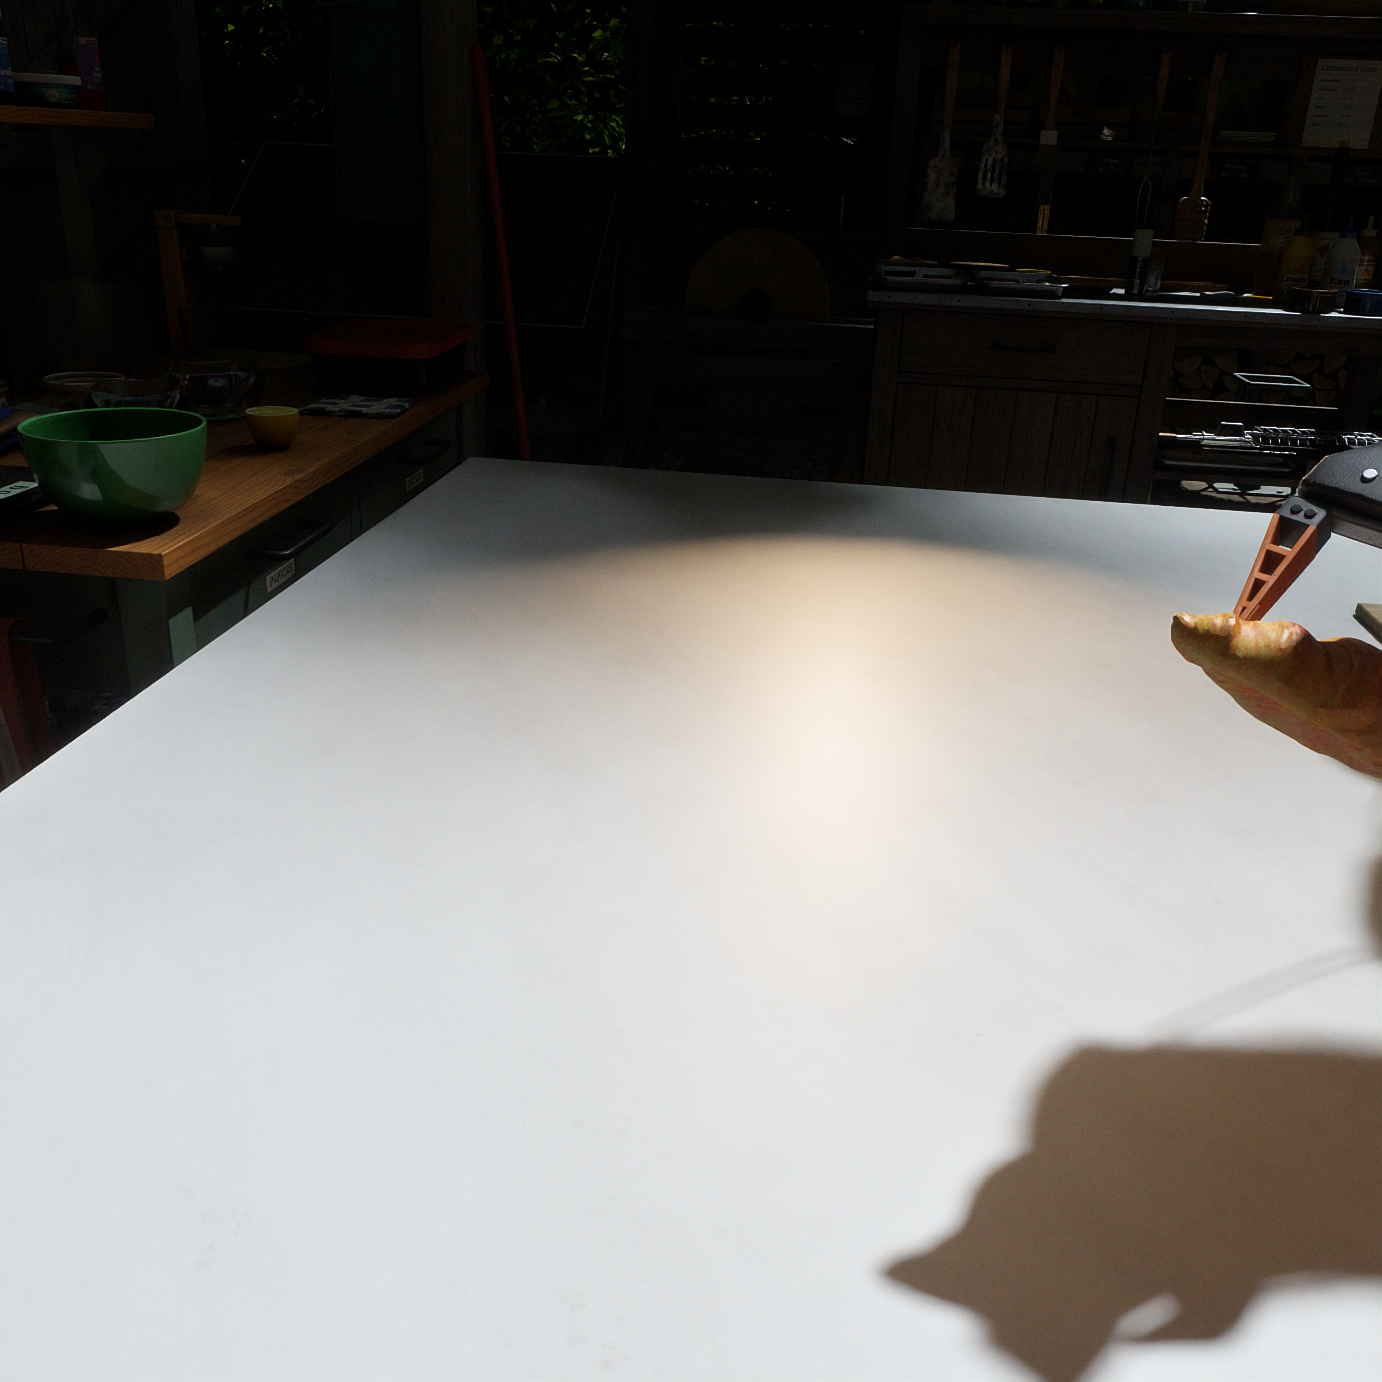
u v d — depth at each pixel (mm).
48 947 662
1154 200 4797
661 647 1097
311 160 5911
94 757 863
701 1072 592
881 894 742
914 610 1214
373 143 2391
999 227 5369
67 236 1694
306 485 1329
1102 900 745
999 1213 520
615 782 860
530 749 901
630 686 1015
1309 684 483
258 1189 516
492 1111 563
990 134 4845
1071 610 1233
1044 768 906
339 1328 457
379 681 1004
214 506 1193
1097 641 1154
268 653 1049
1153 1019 643
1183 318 2729
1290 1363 459
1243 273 3130
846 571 1320
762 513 1521
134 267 4251
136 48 4127
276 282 5459
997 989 661
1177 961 691
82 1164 524
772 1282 483
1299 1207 529
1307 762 933
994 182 3078
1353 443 3217
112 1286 470
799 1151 547
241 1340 451
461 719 944
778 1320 468
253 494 1239
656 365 3527
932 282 2796
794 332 3449
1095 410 2851
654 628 1140
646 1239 500
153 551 1059
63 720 1590
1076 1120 572
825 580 1289
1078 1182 537
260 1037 603
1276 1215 524
